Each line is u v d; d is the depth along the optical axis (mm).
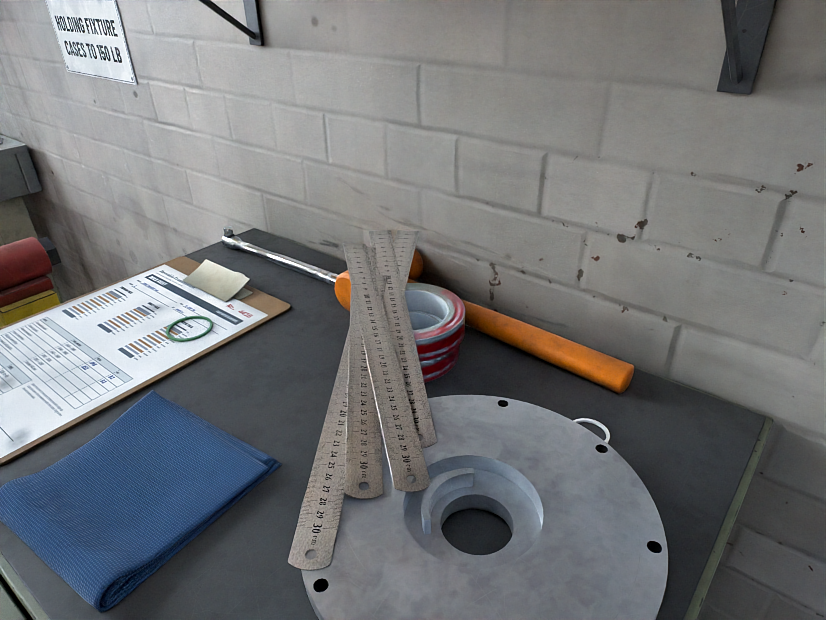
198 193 984
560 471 408
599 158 522
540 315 638
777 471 541
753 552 594
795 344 484
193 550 401
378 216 732
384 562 349
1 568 396
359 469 405
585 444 430
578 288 593
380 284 595
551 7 493
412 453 421
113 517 418
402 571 344
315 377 565
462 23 550
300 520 372
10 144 1343
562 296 609
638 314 562
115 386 553
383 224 733
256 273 757
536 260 610
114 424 500
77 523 408
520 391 541
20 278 1015
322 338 624
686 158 476
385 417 446
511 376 561
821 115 408
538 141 552
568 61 503
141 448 477
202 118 884
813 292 459
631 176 510
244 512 428
